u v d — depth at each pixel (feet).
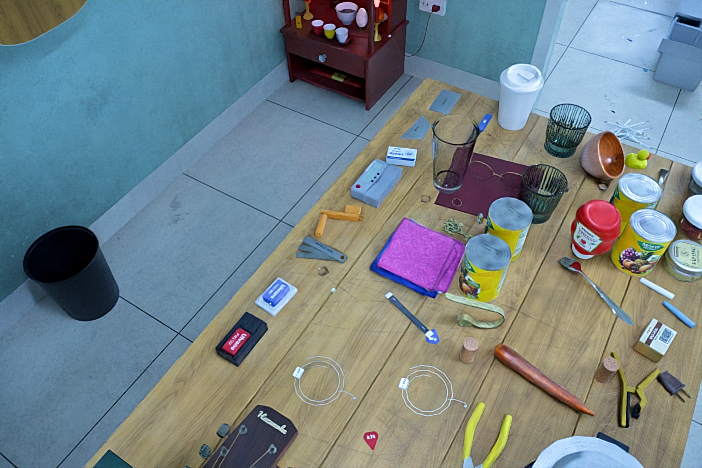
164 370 6.052
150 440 2.761
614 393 2.855
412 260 3.345
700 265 3.218
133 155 7.052
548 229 3.557
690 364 2.944
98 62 6.053
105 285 6.273
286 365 3.003
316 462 2.676
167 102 7.191
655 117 8.534
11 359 6.176
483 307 2.964
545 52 7.776
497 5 7.700
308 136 8.441
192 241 7.194
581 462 2.163
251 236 7.223
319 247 3.482
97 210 6.900
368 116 8.707
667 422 2.751
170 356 6.158
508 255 3.023
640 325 3.101
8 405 5.833
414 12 8.501
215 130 8.251
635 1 10.752
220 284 6.756
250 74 8.445
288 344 3.083
